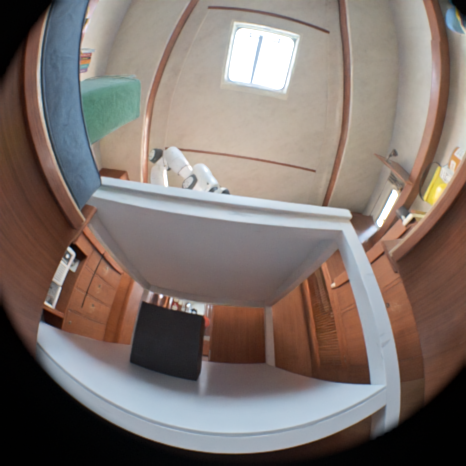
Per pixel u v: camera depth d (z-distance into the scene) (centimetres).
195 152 166.4
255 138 158.5
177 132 150.0
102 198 34.7
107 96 27.0
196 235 51.6
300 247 56.9
